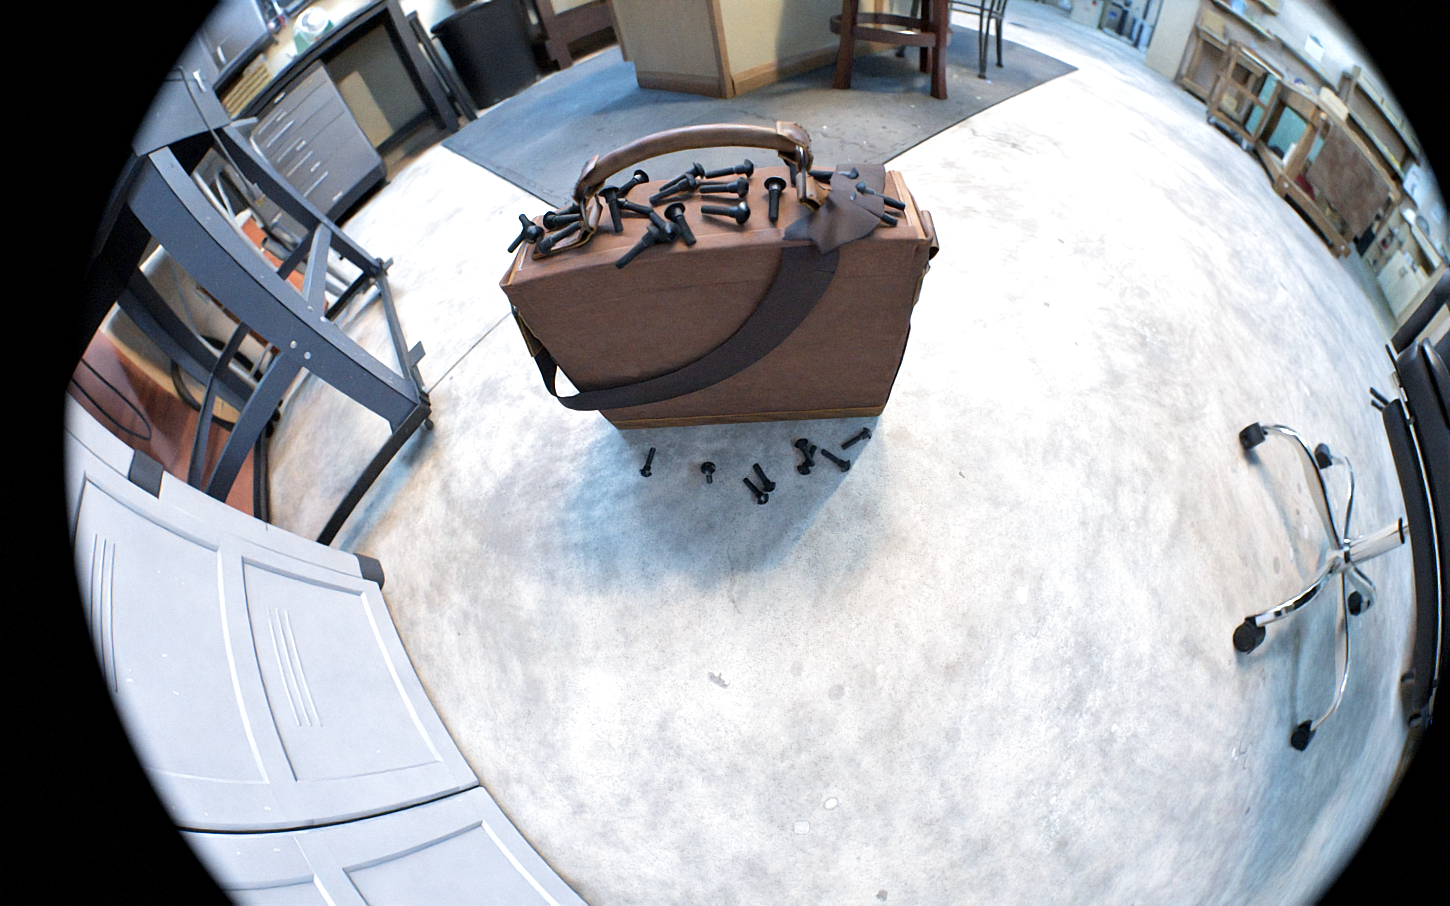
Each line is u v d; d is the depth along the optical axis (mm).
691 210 315
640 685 444
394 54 1079
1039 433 540
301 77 531
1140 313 624
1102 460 512
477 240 887
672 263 312
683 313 366
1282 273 699
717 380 452
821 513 520
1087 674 395
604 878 324
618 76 1400
